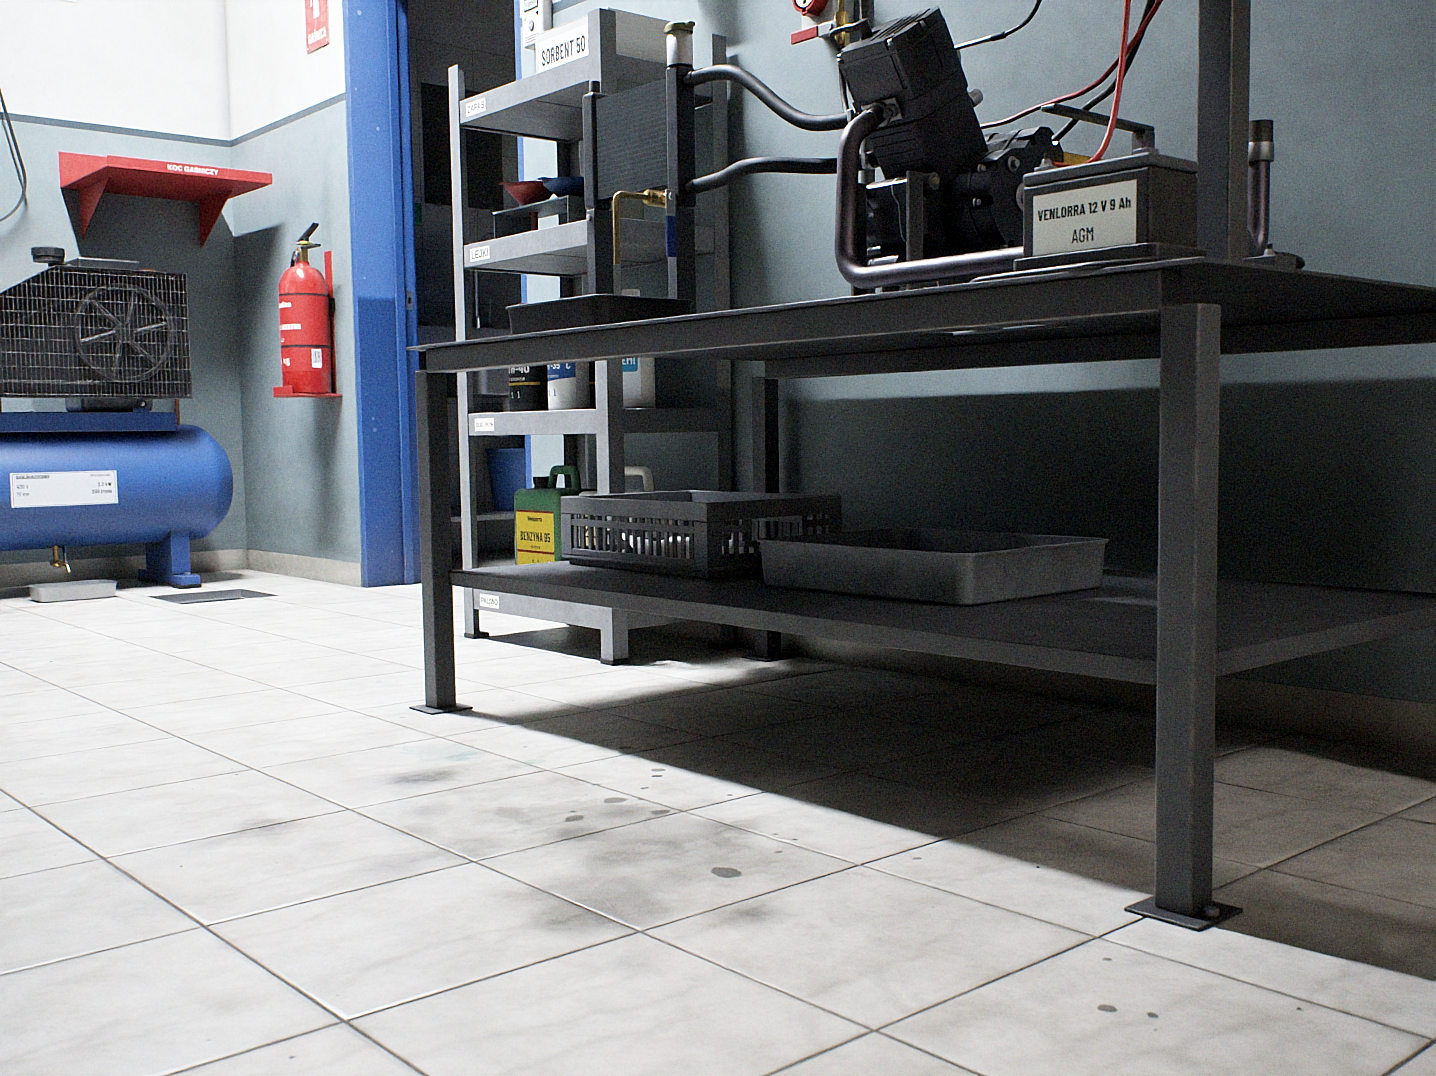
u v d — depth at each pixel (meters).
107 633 3.455
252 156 4.860
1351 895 1.403
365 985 1.209
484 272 5.696
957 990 1.180
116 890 1.475
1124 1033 1.091
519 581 2.240
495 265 3.218
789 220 2.889
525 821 1.716
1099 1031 1.096
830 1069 1.037
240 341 5.038
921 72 1.880
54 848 1.631
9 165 4.536
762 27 2.913
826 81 2.786
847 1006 1.150
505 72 5.711
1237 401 2.172
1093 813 1.715
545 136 3.352
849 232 1.891
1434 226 1.937
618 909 1.393
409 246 4.452
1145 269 1.326
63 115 4.633
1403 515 1.993
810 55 2.814
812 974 1.219
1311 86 2.054
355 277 4.347
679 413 2.945
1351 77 2.010
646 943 1.299
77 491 4.250
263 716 2.391
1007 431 2.506
